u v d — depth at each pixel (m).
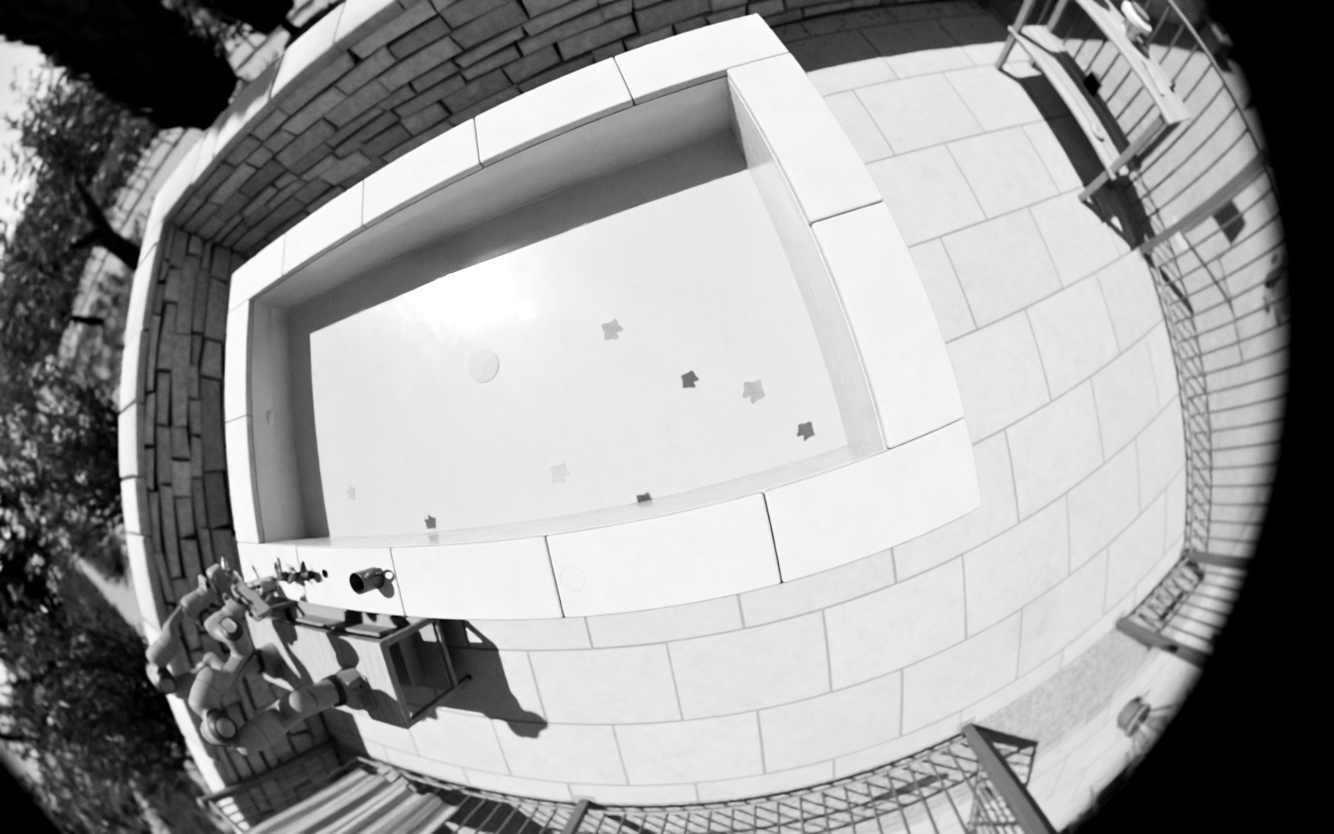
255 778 1.016
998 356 1.123
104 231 3.139
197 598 1.094
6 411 1.231
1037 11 1.124
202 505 1.741
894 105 1.457
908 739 0.830
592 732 1.306
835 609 1.158
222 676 0.761
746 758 1.069
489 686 1.499
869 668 1.030
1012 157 1.194
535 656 1.479
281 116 1.652
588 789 1.215
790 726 1.062
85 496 1.724
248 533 1.520
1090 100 0.781
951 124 1.338
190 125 3.529
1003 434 1.055
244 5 3.422
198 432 1.886
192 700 0.607
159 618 1.161
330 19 1.506
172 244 1.959
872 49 1.538
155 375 1.726
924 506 0.766
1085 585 0.664
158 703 1.482
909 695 0.916
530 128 1.412
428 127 2.071
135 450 1.434
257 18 3.752
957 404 0.787
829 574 1.205
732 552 0.914
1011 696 0.668
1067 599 0.699
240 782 0.926
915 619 1.021
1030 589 0.822
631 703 1.301
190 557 1.532
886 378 0.875
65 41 1.380
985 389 1.125
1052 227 1.074
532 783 1.293
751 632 1.242
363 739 1.616
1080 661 0.513
